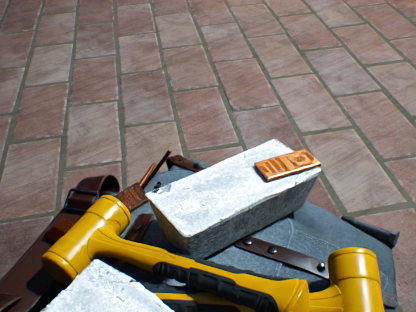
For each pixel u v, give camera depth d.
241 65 1.058
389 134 0.839
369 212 0.697
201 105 0.943
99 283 0.442
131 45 1.167
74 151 0.846
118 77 1.050
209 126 0.886
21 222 0.717
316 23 1.212
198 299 0.487
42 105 0.971
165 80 1.027
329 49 1.099
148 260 0.521
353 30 1.171
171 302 0.487
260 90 0.972
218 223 0.525
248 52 1.107
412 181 0.742
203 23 1.249
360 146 0.816
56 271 0.554
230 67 1.053
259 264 0.560
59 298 0.427
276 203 0.574
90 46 1.177
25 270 0.593
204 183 0.582
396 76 0.991
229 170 0.602
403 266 0.619
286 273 0.553
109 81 1.035
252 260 0.565
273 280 0.449
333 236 0.603
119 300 0.432
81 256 0.555
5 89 1.030
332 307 0.477
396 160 0.783
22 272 0.591
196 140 0.854
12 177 0.801
